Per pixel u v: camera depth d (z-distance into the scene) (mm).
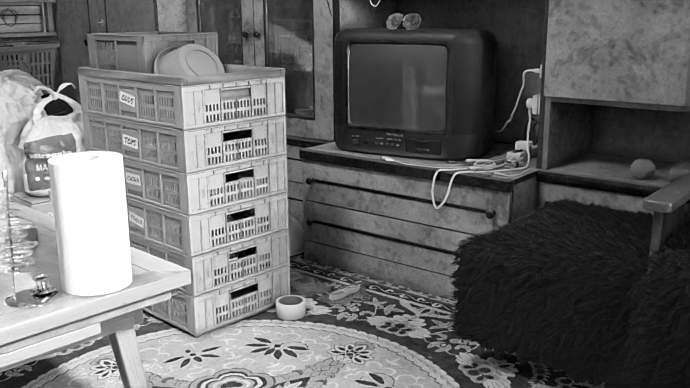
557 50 2398
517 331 2006
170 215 2293
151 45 2310
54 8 3894
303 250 3133
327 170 2866
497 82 2994
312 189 2936
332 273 2879
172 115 2200
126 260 1345
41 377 2091
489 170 2523
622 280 1798
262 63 3258
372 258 2810
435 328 2380
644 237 2013
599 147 2778
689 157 2473
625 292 1800
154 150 2528
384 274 2787
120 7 3530
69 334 1283
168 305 2397
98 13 3653
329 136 3091
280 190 2477
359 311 2519
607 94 2323
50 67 3837
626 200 2349
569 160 2666
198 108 2186
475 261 2038
